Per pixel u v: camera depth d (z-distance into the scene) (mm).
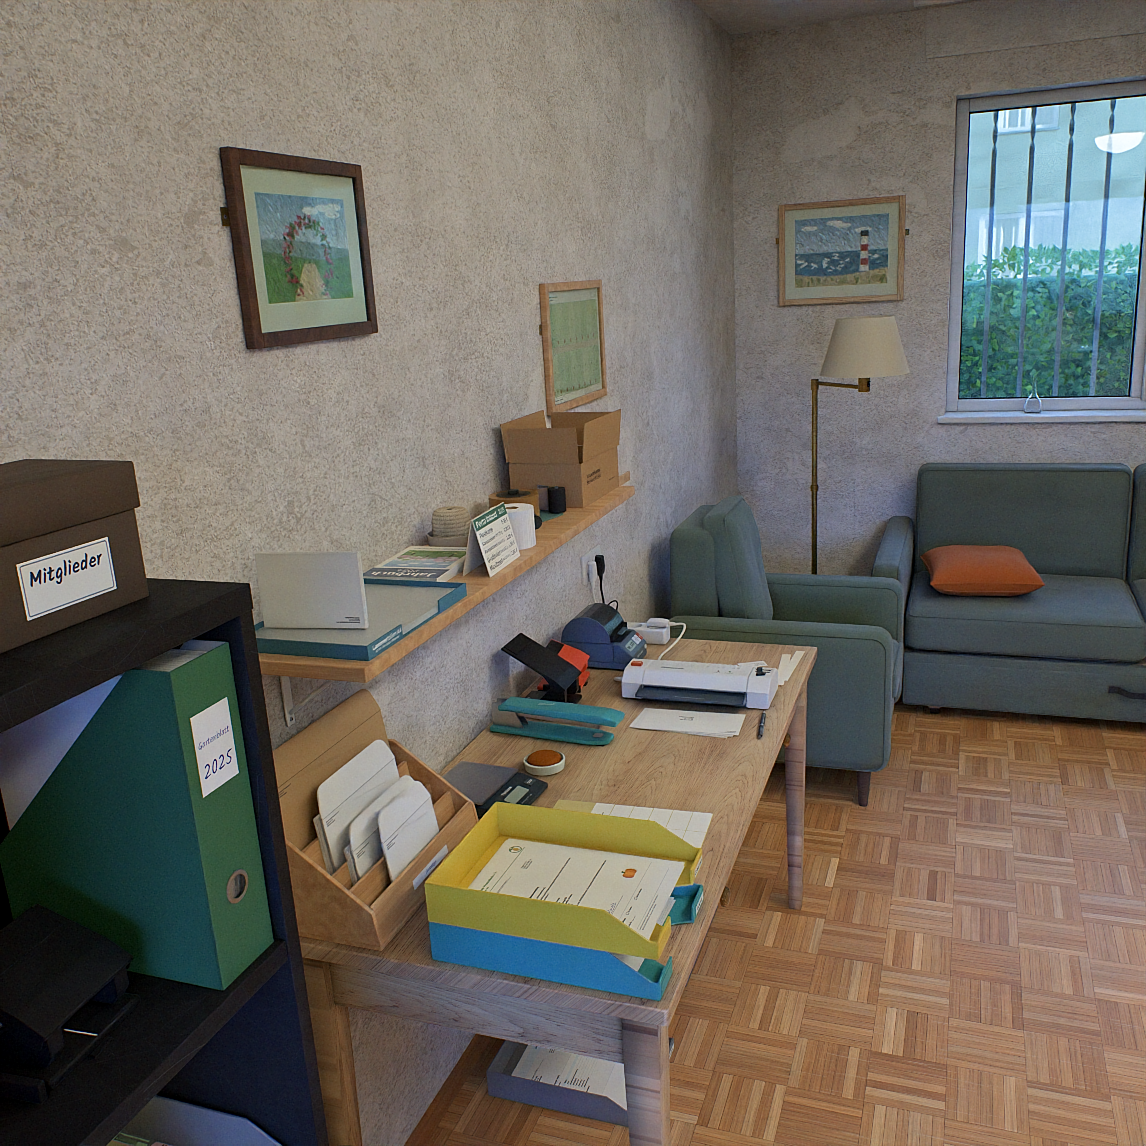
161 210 1409
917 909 2893
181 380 1458
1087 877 2993
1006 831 3255
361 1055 1979
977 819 3334
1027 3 4083
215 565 1539
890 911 2891
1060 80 4124
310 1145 1117
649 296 3526
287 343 1649
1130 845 3139
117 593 909
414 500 2085
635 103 3302
